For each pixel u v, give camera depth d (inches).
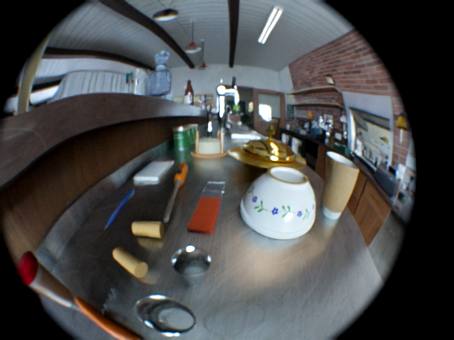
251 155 14.68
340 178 5.26
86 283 2.09
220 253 6.03
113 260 4.77
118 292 2.90
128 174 14.11
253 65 116.97
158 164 17.40
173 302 2.43
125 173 13.54
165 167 16.27
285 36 27.74
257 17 16.23
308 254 4.57
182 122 34.79
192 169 16.44
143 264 4.56
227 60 112.90
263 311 2.33
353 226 3.94
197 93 146.56
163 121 23.58
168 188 12.35
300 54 44.70
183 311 2.79
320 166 52.47
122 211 8.94
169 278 4.56
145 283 4.03
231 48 72.20
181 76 138.79
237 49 79.53
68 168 5.91
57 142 1.99
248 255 5.71
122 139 13.20
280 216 6.31
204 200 10.21
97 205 9.00
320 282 2.19
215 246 6.49
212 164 17.86
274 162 13.55
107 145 10.84
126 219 8.17
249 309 2.69
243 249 6.13
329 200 6.49
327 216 6.69
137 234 6.72
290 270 4.12
